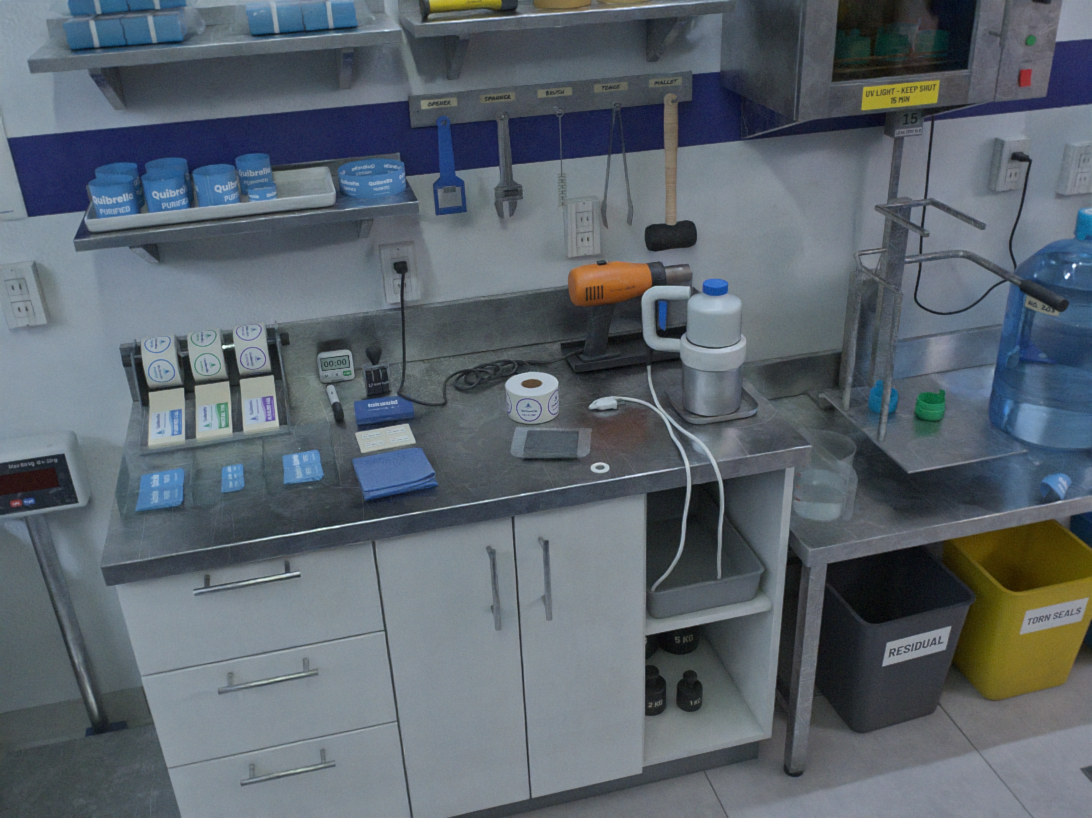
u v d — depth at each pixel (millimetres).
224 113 1948
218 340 2023
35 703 2418
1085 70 2352
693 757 2289
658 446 1886
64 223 1965
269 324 2145
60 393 2108
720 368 1916
